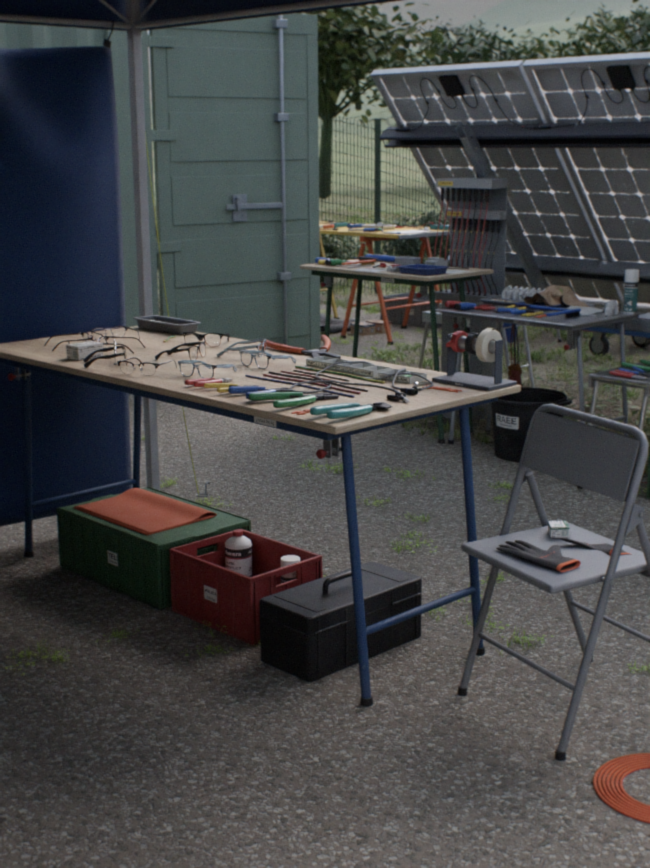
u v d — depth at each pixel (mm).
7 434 4597
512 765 3006
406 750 3087
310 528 4871
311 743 3127
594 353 8698
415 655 3658
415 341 9419
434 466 5787
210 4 4402
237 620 3767
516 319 5600
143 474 5686
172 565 3959
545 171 6451
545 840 2685
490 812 2799
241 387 3436
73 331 4678
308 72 7839
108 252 4739
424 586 4226
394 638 3704
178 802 2852
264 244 7896
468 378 3597
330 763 3026
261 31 7598
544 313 5764
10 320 4510
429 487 5436
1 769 3009
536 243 6972
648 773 2966
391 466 5793
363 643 3304
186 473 5698
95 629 3873
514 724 3221
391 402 3332
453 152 6770
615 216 6408
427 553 4564
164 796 2879
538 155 6386
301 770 2993
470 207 6538
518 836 2702
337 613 3508
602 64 5597
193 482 5545
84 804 2846
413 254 22674
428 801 2848
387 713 3288
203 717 3273
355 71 49532
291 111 7830
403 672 3542
